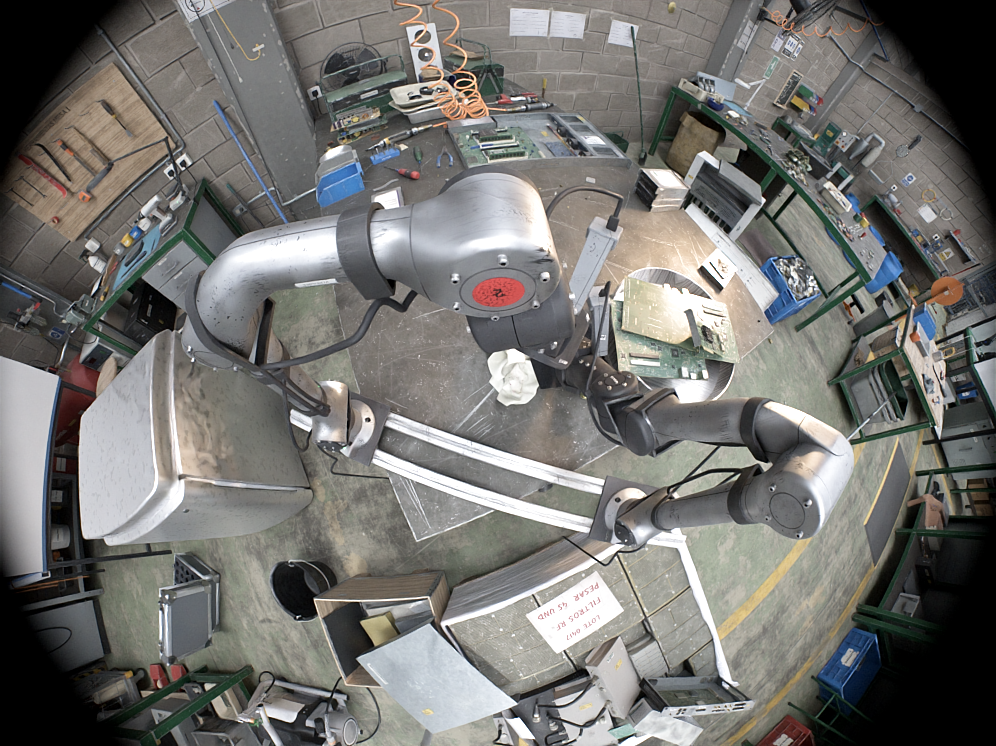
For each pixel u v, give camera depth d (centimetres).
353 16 77.7
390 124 111.5
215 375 93.4
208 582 98.1
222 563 116.8
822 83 152.0
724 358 61.5
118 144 54.8
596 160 93.9
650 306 63.8
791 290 142.5
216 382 92.6
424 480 57.9
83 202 58.1
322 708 78.1
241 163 124.1
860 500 118.0
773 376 158.5
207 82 66.8
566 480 57.8
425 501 59.3
